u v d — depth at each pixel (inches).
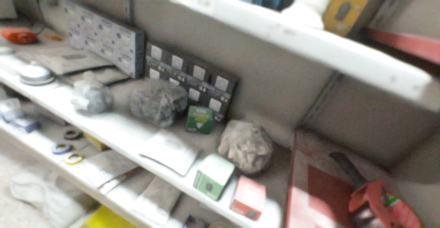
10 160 56.85
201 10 10.19
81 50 30.13
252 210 17.03
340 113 24.14
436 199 17.92
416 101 8.44
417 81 8.10
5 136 35.60
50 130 33.69
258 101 27.78
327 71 22.51
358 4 12.64
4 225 45.01
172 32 27.99
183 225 27.34
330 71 22.39
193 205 30.62
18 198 47.90
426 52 8.48
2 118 31.39
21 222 46.36
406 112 21.36
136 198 28.82
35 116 35.08
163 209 27.76
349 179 19.89
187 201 30.86
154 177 32.49
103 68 29.28
